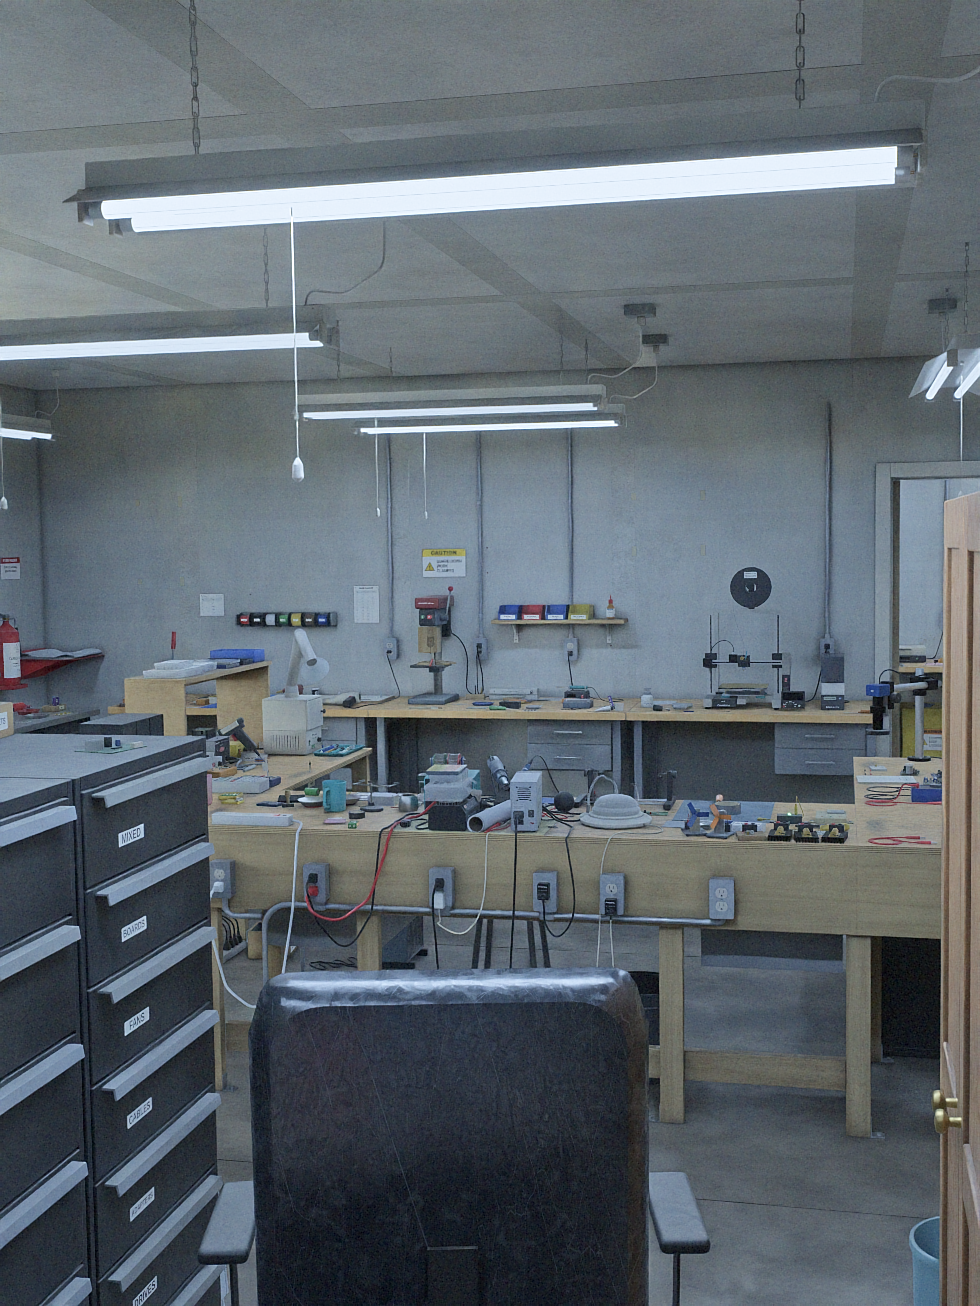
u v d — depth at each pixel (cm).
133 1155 283.9
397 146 222.0
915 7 255.8
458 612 823.3
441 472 819.6
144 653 866.0
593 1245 214.7
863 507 772.2
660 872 451.1
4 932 240.0
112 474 862.2
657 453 793.2
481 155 219.4
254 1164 214.7
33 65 280.2
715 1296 354.0
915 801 506.0
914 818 477.7
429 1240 214.1
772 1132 450.0
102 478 863.7
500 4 251.3
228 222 237.7
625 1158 212.6
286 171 226.0
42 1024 251.5
